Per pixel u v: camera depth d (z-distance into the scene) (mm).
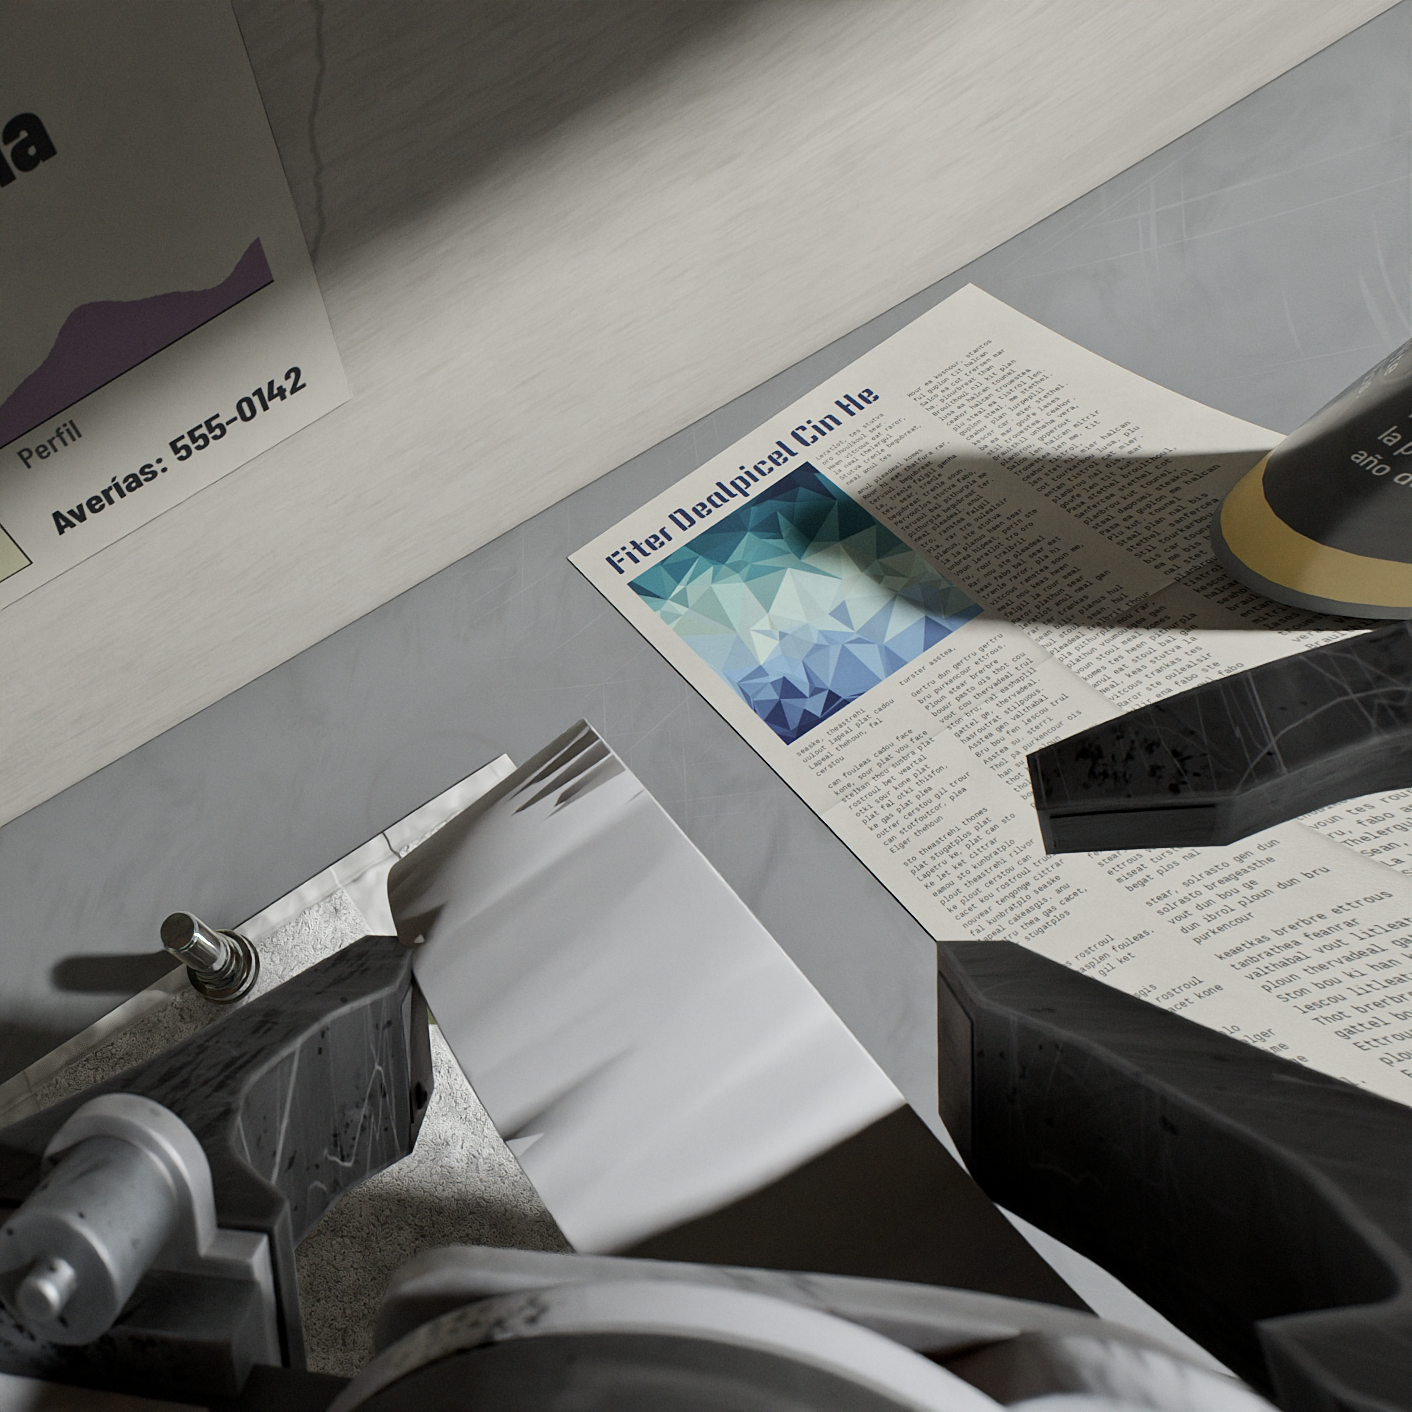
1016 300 474
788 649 443
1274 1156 103
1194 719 158
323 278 355
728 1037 139
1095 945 371
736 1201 136
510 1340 68
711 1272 74
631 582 474
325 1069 150
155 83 283
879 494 457
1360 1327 85
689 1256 138
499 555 500
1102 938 371
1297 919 362
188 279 333
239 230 327
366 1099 156
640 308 429
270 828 480
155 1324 97
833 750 422
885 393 474
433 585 504
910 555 443
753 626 451
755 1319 64
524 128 342
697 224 405
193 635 473
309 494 433
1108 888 377
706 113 366
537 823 170
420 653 492
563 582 485
